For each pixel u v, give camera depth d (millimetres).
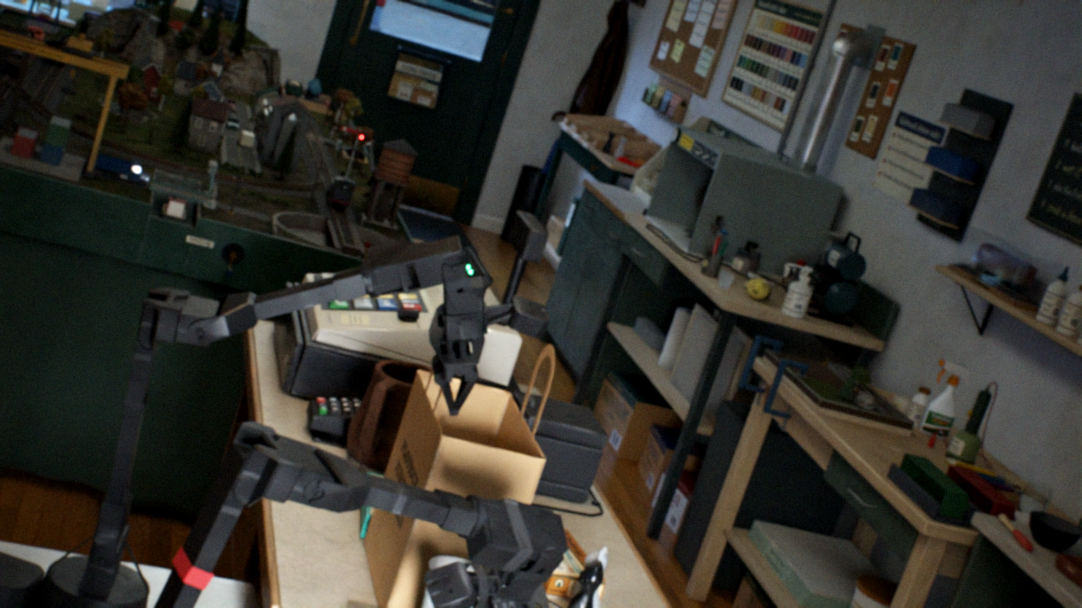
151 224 4240
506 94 10057
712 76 7960
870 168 6045
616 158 8176
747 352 5583
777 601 4646
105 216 4211
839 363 5888
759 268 6145
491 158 10172
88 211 4199
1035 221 4853
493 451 2055
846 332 5525
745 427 5088
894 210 5777
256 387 2871
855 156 6194
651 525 5612
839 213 6203
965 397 5014
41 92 5292
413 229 9543
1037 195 4878
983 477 4318
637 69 9206
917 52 5916
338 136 6355
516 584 1765
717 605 5198
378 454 2572
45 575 1968
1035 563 3566
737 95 7538
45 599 1948
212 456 4451
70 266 4278
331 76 9827
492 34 9959
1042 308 4478
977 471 4375
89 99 5484
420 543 2069
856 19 6503
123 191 4331
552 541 1731
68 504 4412
